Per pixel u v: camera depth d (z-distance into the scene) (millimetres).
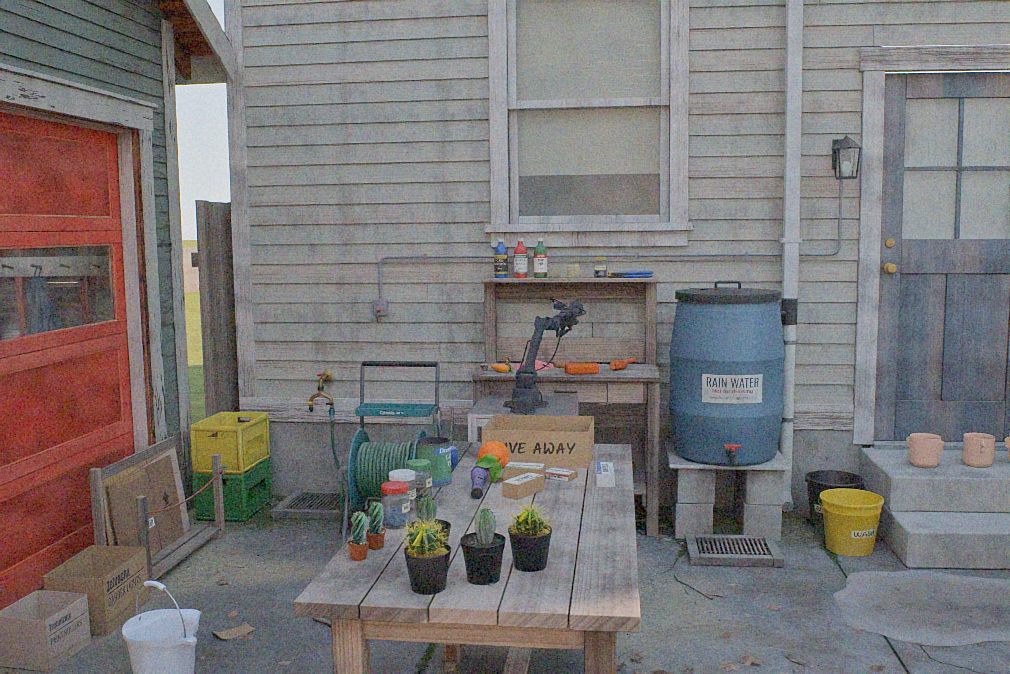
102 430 4500
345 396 5348
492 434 3016
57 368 4143
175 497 4554
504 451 2828
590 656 1950
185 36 5059
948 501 4382
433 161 5121
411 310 5243
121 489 4089
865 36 4761
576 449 2976
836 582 4007
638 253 5043
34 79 3714
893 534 4360
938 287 4904
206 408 5159
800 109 4742
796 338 4966
